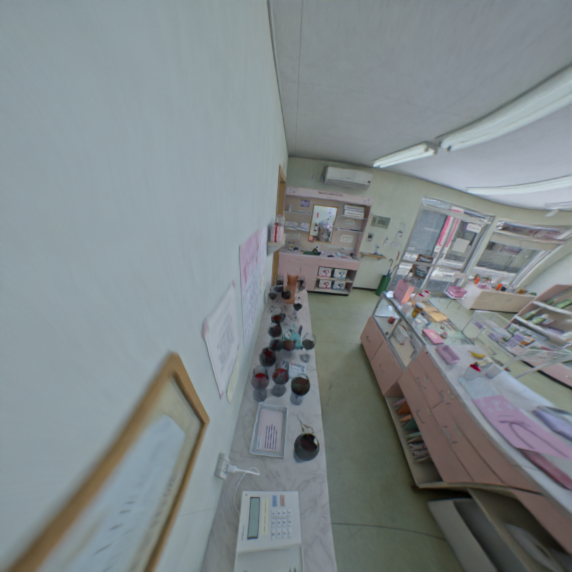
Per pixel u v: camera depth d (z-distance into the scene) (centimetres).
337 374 194.1
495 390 83.2
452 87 60.5
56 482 8.9
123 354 14.4
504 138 87.4
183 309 25.3
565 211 261.1
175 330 23.5
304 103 99.1
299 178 285.9
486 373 93.2
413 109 80.5
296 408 80.4
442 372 99.6
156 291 19.0
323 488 51.1
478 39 47.0
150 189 15.8
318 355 217.6
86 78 8.4
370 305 334.1
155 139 14.7
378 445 126.7
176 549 23.1
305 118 123.0
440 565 76.8
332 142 174.8
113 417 12.5
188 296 26.4
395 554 76.4
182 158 19.8
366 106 90.1
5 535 8.0
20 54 6.9
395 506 89.3
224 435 52.3
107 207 11.4
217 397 43.9
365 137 143.2
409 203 289.6
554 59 53.7
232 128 33.3
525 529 65.2
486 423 67.4
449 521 79.1
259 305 116.8
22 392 7.3
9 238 6.5
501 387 84.9
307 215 315.7
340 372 196.7
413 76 58.6
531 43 49.3
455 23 43.9
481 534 79.2
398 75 59.5
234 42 25.1
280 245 119.9
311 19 44.4
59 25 7.8
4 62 6.6
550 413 72.6
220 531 39.6
